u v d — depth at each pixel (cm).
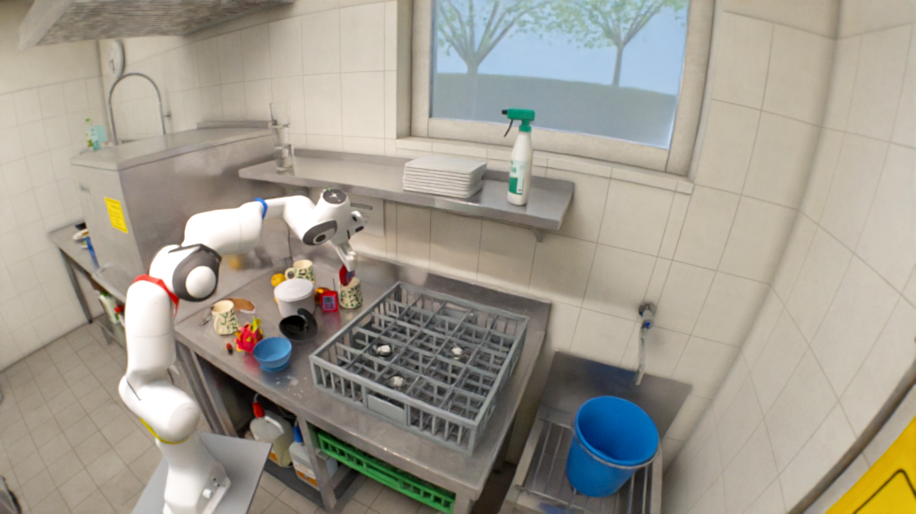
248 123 159.0
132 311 65.6
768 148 78.2
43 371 201.8
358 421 96.9
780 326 79.1
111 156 111.6
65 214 229.9
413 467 85.7
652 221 103.1
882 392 35.8
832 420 47.3
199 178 127.8
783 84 69.5
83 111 222.2
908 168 35.6
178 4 103.0
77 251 190.2
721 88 79.1
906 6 30.2
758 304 94.3
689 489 103.2
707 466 97.2
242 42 147.8
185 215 126.2
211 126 172.6
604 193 107.2
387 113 130.7
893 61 36.6
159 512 77.8
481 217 130.5
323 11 124.3
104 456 155.1
